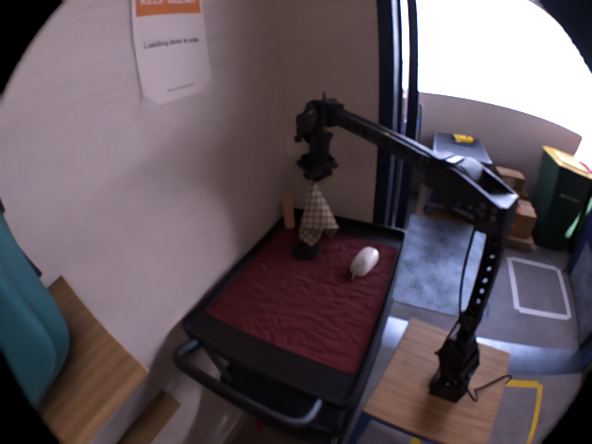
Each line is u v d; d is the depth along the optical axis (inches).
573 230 67.38
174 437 26.20
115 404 7.64
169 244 23.71
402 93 32.05
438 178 15.70
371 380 50.07
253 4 24.95
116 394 7.77
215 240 29.80
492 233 13.34
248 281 31.48
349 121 22.37
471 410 19.10
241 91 28.05
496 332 53.46
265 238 37.41
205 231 28.02
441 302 64.16
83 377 7.99
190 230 25.96
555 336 45.59
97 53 12.50
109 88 14.64
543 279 63.37
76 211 14.69
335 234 37.98
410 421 19.95
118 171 17.42
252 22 25.96
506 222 12.97
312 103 24.17
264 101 32.38
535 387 36.71
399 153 19.02
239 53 25.89
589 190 54.39
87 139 14.32
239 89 27.66
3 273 4.55
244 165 31.85
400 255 31.96
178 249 24.88
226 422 38.30
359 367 21.44
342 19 26.18
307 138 28.83
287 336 24.84
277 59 32.44
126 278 19.67
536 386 36.76
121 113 16.30
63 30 8.56
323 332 24.94
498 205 12.60
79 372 8.15
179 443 27.10
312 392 19.11
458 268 71.09
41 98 9.73
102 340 9.92
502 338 51.52
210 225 28.57
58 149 12.36
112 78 14.55
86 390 7.47
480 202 13.54
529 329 50.91
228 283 31.31
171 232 23.70
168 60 18.40
